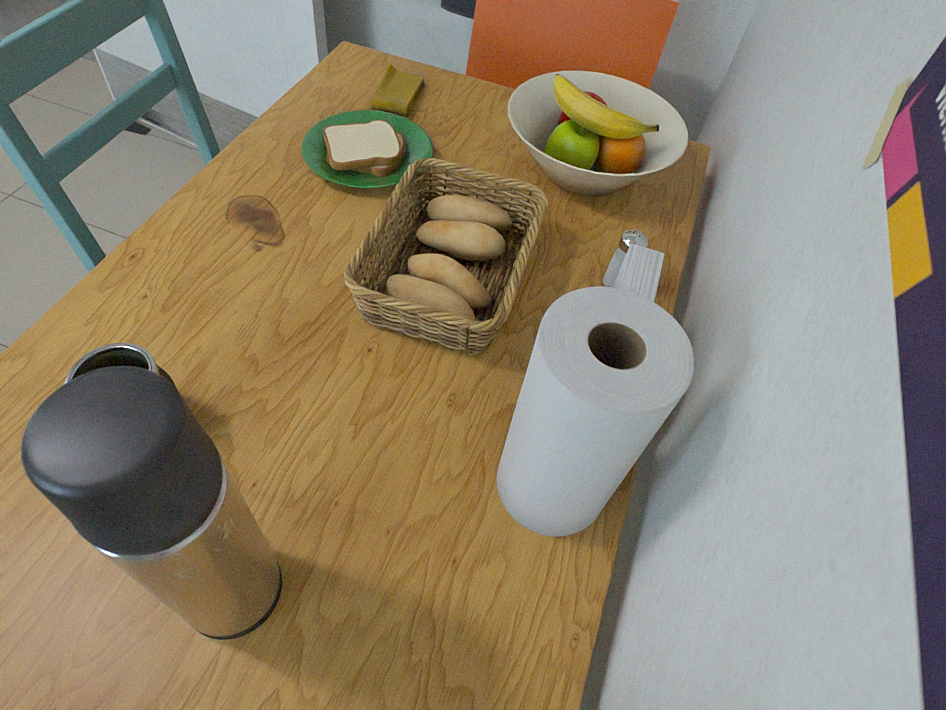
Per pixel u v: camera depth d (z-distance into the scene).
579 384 0.401
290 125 0.927
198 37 1.680
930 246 0.256
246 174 0.851
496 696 0.492
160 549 0.327
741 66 1.150
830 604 0.237
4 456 0.578
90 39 0.926
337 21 1.658
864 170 0.361
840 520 0.251
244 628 0.488
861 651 0.208
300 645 0.503
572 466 0.460
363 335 0.699
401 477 0.600
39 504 0.554
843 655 0.217
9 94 0.833
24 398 0.616
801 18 0.727
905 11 0.388
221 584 0.403
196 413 0.623
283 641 0.504
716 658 0.321
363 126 0.887
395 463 0.608
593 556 0.568
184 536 0.332
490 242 0.744
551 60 1.300
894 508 0.219
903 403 0.235
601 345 0.458
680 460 0.550
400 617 0.522
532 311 0.742
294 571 0.538
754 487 0.356
